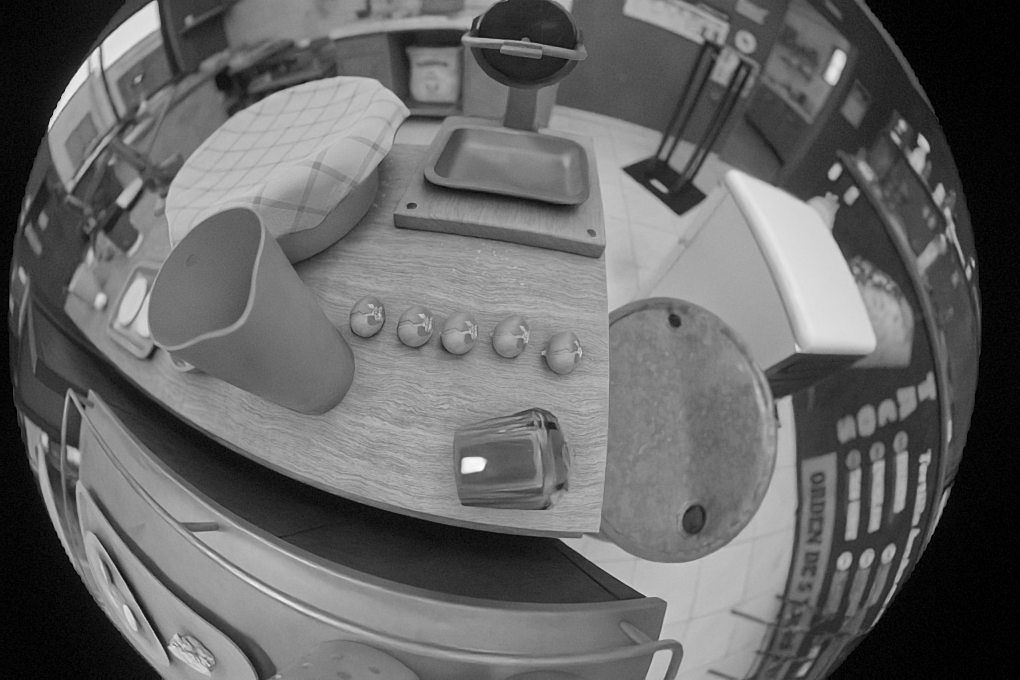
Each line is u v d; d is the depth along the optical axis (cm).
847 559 40.4
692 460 41.9
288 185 24.8
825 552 56.8
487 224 38.9
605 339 35.5
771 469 38.6
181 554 12.0
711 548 33.0
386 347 33.4
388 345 33.5
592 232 39.1
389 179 46.7
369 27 128.6
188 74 118.9
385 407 30.4
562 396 32.1
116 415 17.7
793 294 43.9
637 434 43.9
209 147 30.8
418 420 30.0
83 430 12.8
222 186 28.0
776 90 228.8
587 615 14.5
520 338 31.2
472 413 30.8
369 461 27.7
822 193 99.4
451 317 31.6
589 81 193.8
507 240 40.8
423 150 51.0
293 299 18.9
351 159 28.2
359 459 27.6
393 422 29.7
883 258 60.5
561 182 43.6
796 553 75.0
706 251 74.4
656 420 45.0
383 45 143.1
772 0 69.7
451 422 30.2
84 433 12.7
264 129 35.0
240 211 16.8
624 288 145.3
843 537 50.6
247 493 24.2
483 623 14.2
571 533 29.1
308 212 28.9
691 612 74.6
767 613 64.5
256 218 16.9
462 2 128.1
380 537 27.4
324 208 30.2
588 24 151.5
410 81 183.2
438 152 41.2
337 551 19.3
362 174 29.9
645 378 48.3
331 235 37.8
